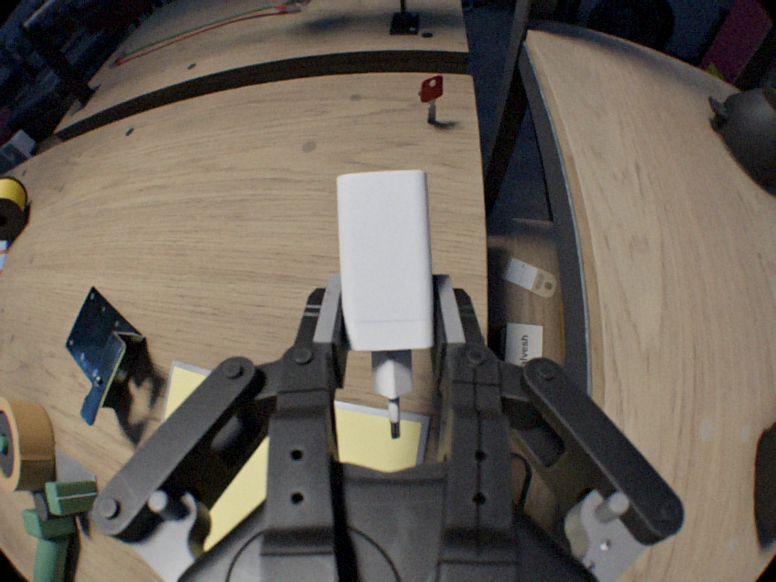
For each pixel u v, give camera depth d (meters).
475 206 0.247
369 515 0.053
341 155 0.275
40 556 0.126
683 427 0.119
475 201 0.249
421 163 0.265
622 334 0.139
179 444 0.061
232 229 0.259
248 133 0.298
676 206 0.160
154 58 0.414
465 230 0.241
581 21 1.342
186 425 0.065
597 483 0.057
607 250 0.154
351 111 0.293
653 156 0.173
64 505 0.144
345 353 0.110
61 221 0.299
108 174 0.312
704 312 0.137
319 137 0.285
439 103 0.289
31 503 0.178
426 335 0.100
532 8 0.231
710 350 0.129
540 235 0.593
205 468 0.065
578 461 0.063
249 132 0.298
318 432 0.061
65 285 0.263
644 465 0.054
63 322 0.248
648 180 0.167
